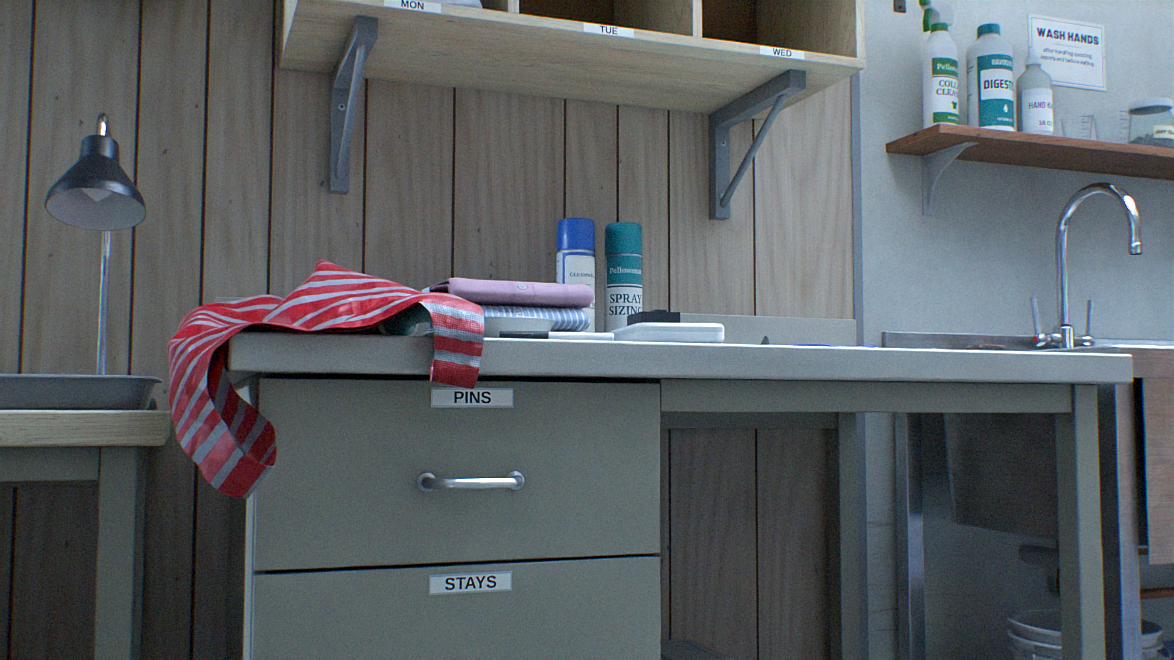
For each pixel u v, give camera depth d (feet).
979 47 7.154
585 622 4.101
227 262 5.789
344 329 4.097
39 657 5.366
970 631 7.240
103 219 4.689
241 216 5.829
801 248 6.992
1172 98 8.170
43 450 4.092
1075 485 4.949
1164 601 7.823
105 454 4.148
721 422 6.499
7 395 4.032
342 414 3.847
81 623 5.439
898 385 4.665
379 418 3.890
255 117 5.888
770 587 6.757
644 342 4.139
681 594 6.551
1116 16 8.034
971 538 7.292
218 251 5.777
